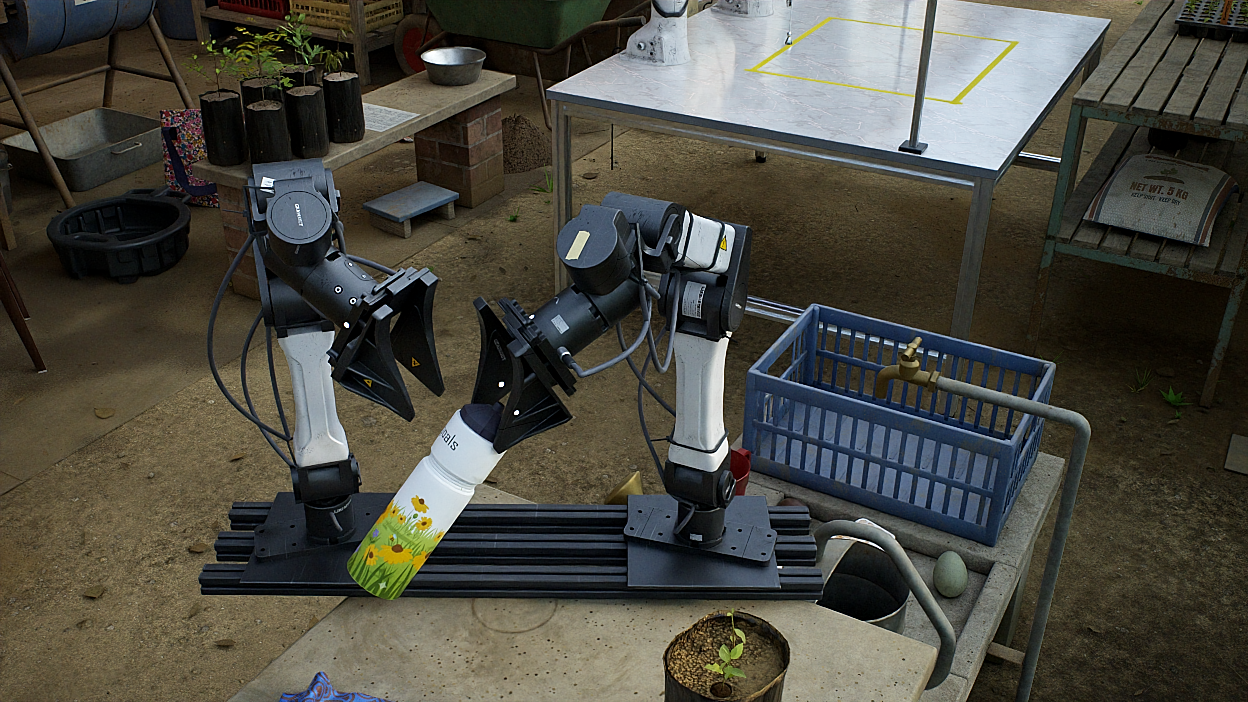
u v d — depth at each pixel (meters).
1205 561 2.865
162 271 4.141
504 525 1.700
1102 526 2.976
